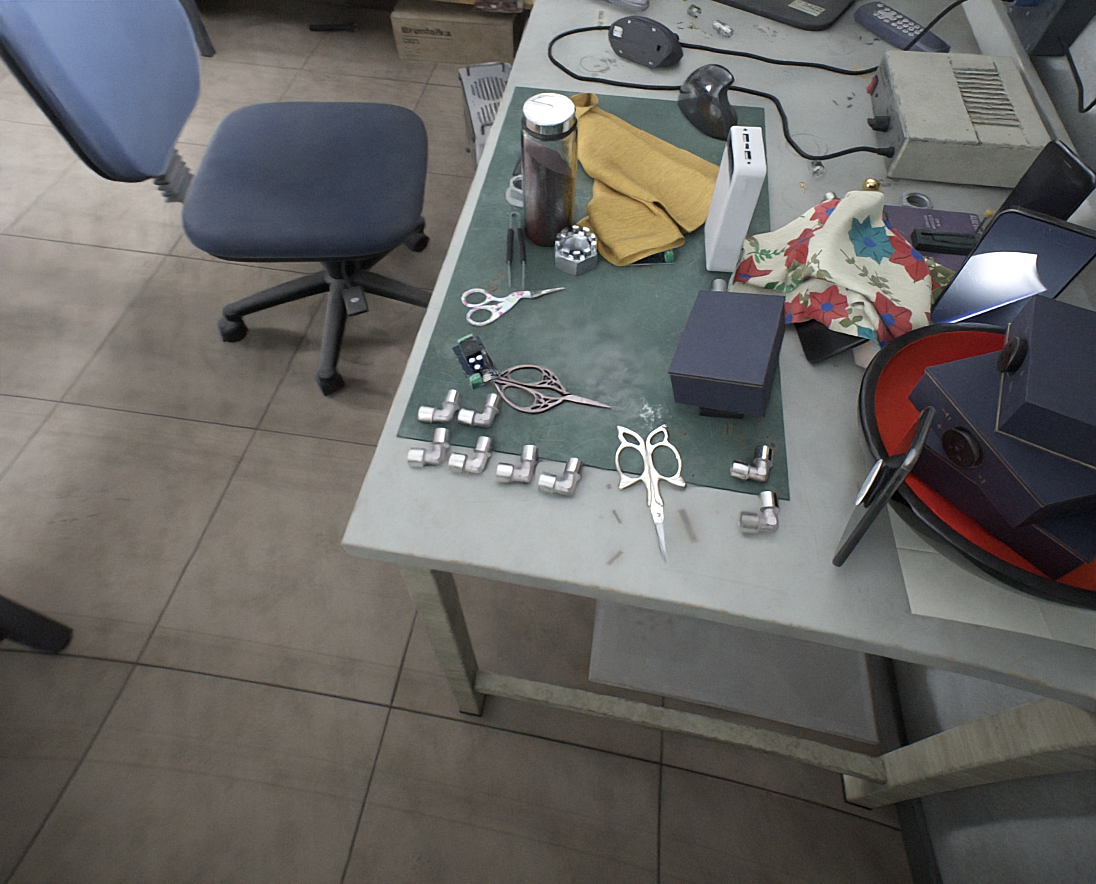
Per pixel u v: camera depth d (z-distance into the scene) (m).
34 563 1.355
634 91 1.002
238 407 1.564
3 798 1.147
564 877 1.058
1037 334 0.542
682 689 1.027
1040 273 0.624
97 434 1.526
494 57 2.428
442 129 2.227
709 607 0.547
